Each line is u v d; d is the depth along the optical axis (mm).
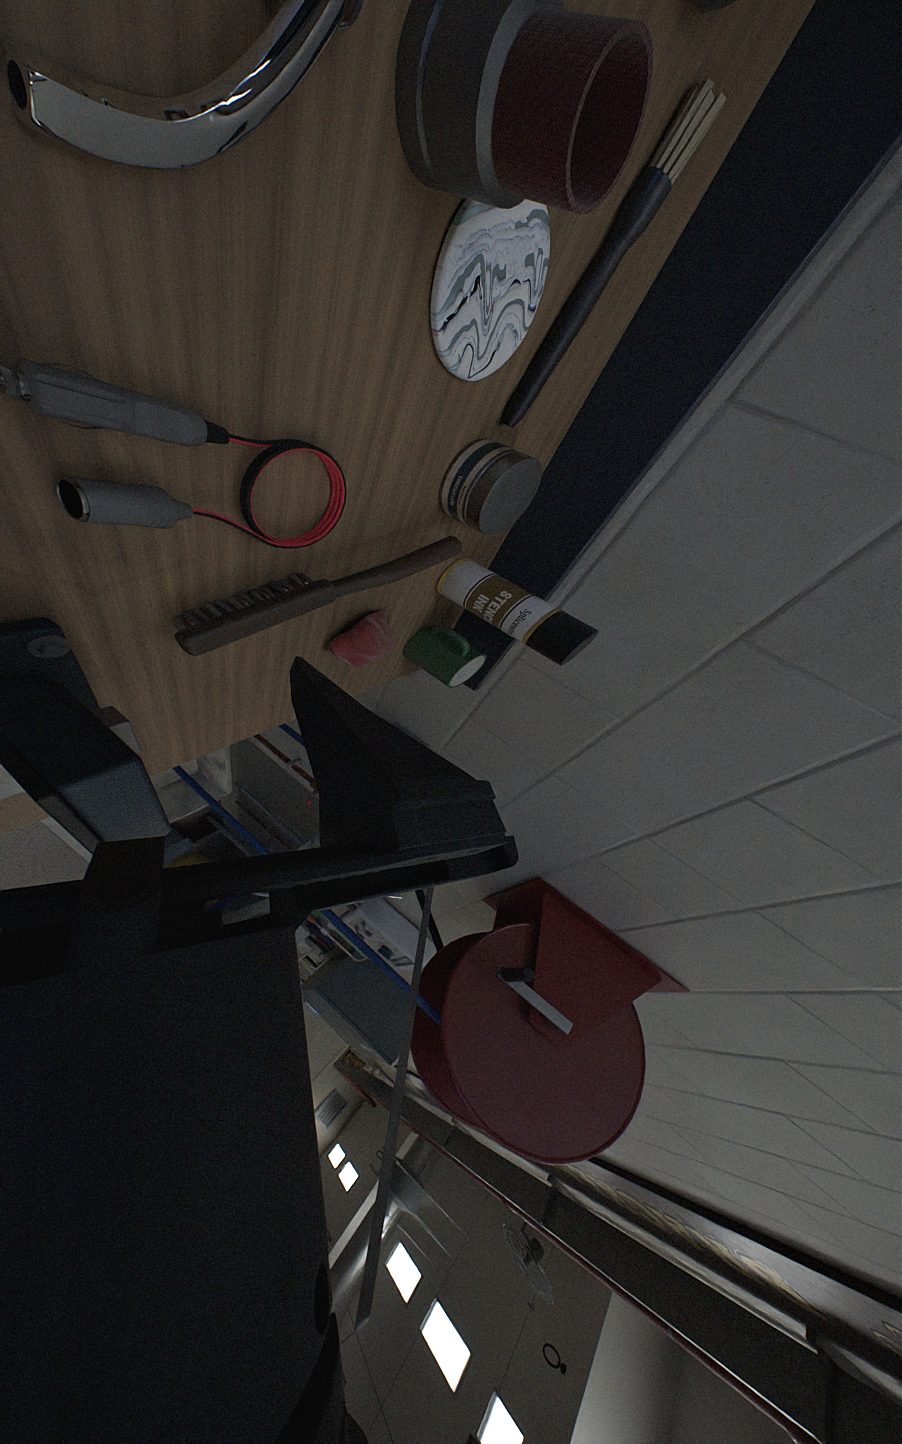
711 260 328
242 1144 52
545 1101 703
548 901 957
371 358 246
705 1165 1305
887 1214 899
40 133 126
